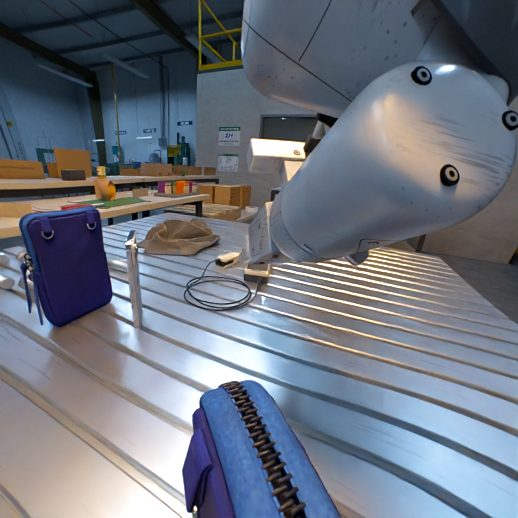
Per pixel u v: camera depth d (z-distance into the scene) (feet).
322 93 0.389
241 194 9.840
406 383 0.937
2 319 1.220
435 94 0.268
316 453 0.676
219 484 0.173
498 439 0.755
